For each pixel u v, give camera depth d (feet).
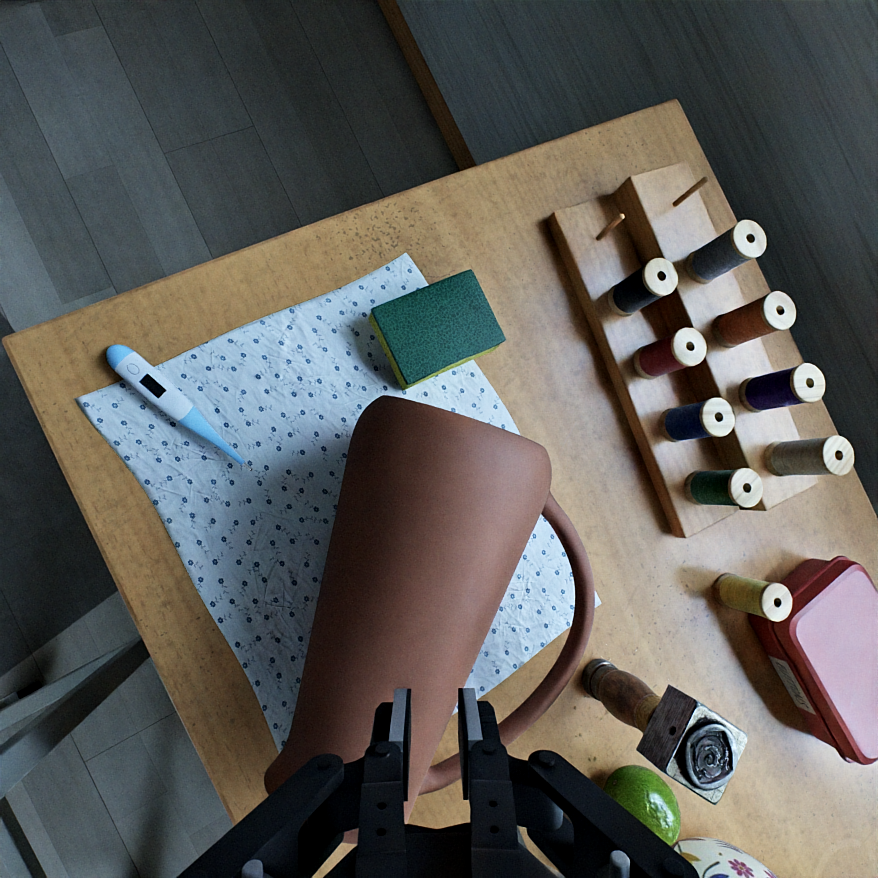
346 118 3.857
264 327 1.213
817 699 1.295
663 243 1.312
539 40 2.696
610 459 1.371
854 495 1.532
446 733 1.212
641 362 1.327
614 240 1.380
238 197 3.627
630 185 1.321
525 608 1.281
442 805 1.194
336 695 0.907
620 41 2.264
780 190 1.929
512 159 1.398
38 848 3.003
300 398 1.215
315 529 1.192
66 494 3.218
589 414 1.371
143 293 1.164
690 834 1.317
